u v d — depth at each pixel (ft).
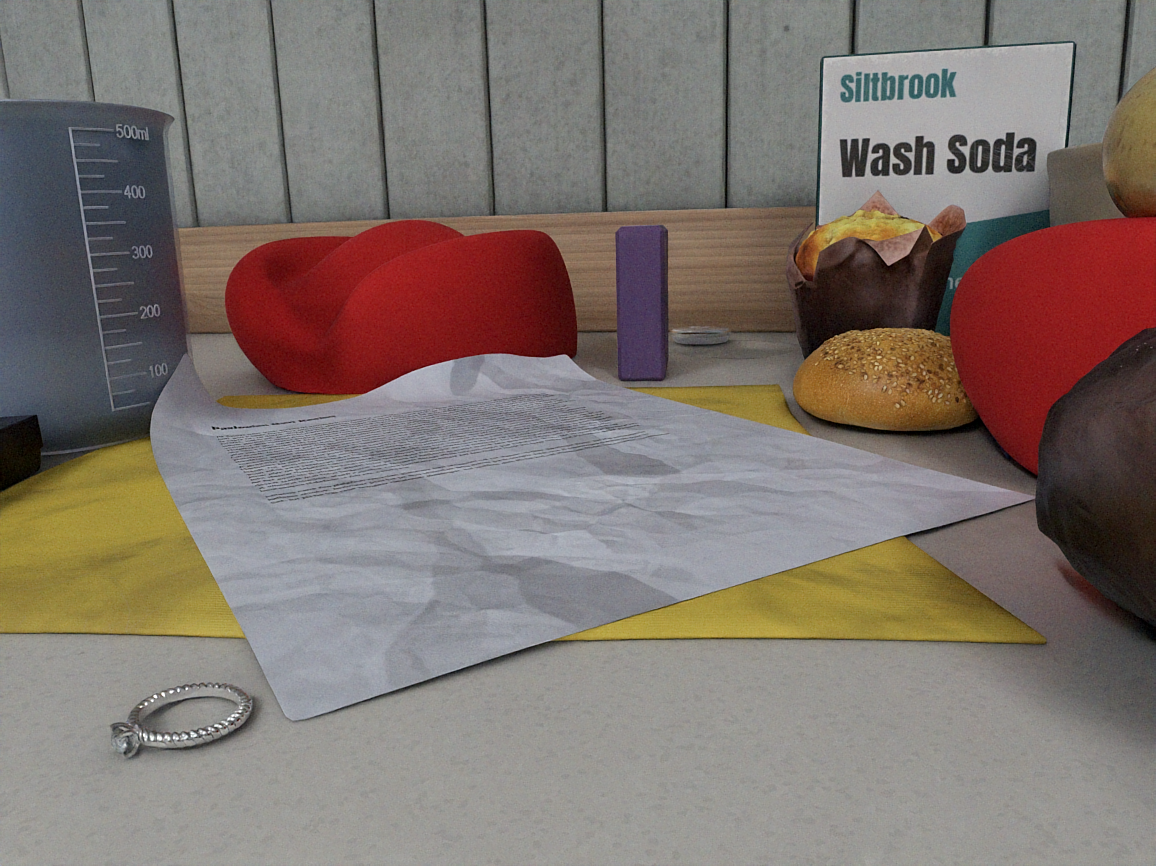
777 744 0.470
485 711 0.510
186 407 1.219
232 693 0.524
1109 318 0.756
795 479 0.921
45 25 2.439
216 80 2.368
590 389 1.449
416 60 2.235
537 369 1.536
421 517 0.841
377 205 2.354
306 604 0.647
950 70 1.549
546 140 2.213
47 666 0.575
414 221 1.660
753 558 0.711
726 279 2.142
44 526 0.844
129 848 0.400
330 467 1.028
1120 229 0.762
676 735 0.481
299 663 0.563
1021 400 0.855
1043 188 1.553
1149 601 0.500
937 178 1.599
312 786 0.444
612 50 2.126
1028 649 0.562
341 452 1.096
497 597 0.650
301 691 0.532
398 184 2.327
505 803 0.428
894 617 0.603
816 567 0.693
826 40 2.016
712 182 2.151
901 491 0.877
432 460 1.046
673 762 0.457
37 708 0.523
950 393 1.078
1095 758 0.446
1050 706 0.495
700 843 0.396
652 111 2.140
